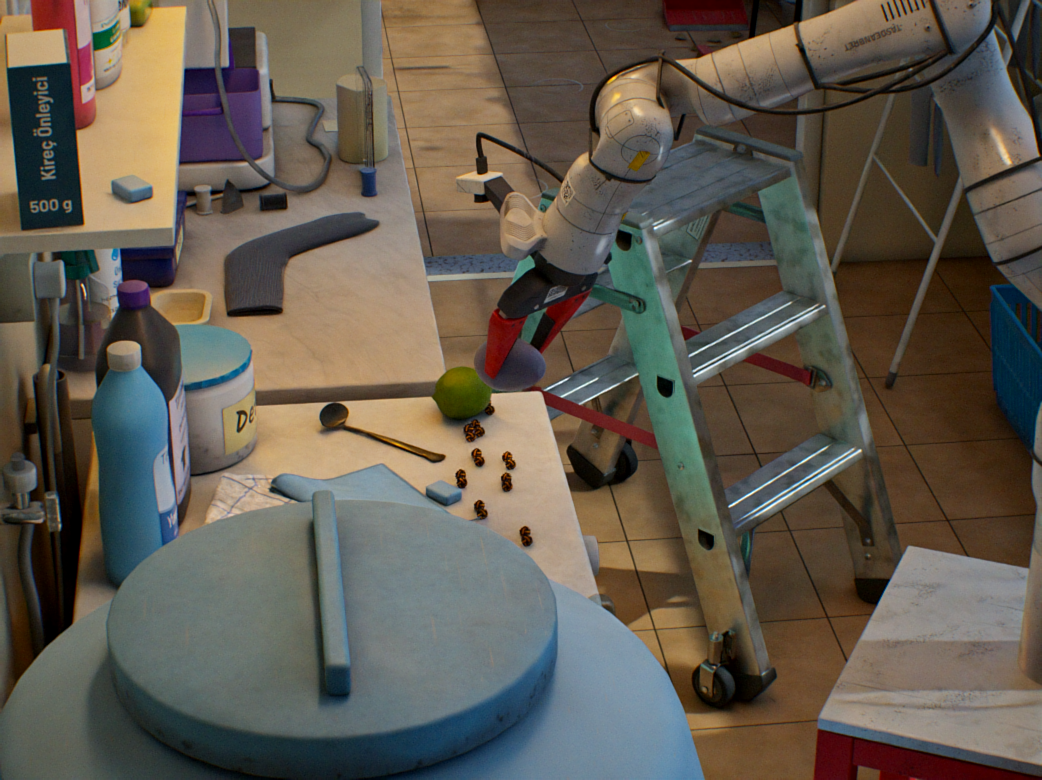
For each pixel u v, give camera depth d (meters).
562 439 4.465
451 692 1.618
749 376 4.716
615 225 2.250
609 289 3.527
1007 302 4.527
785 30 2.144
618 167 2.178
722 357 3.580
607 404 4.191
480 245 5.336
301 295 2.992
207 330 2.636
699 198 3.585
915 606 2.383
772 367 3.885
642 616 3.885
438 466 2.592
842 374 3.790
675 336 3.488
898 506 4.226
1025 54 4.664
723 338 3.646
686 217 3.528
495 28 6.842
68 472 2.614
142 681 1.634
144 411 2.265
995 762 2.147
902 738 2.177
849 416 3.811
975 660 2.290
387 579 1.750
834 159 5.133
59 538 2.484
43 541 2.697
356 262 3.089
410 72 6.470
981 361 4.782
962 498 4.252
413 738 1.592
